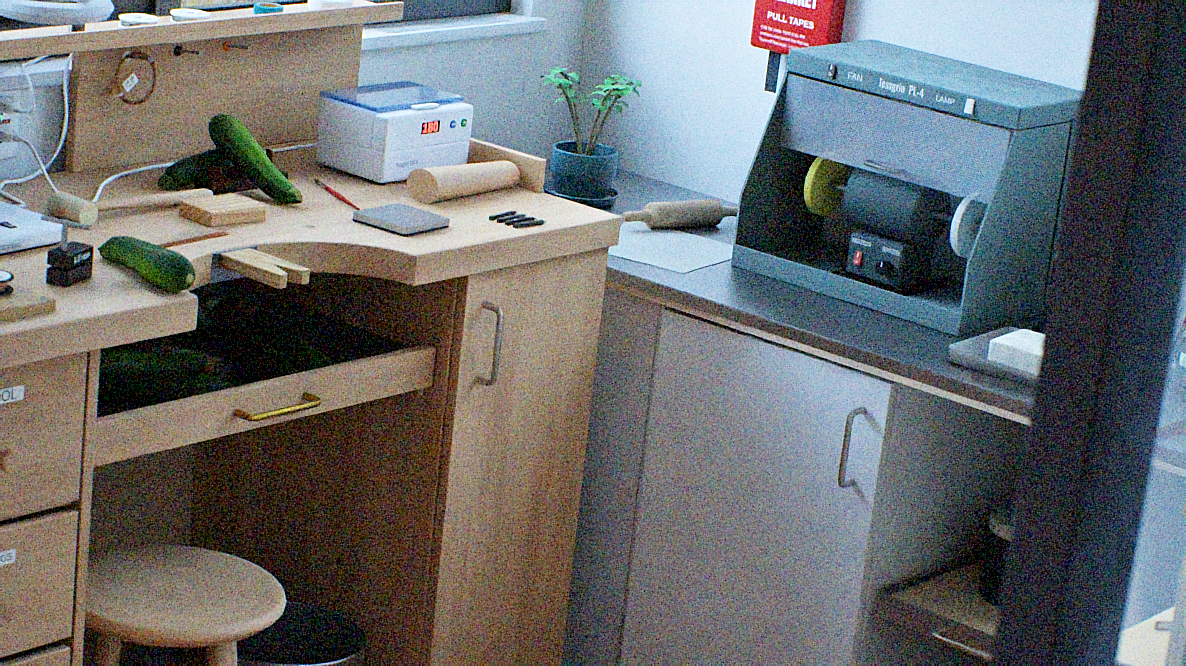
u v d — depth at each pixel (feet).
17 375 11.056
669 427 13.965
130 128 13.508
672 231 14.827
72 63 13.178
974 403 12.758
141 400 12.300
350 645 13.746
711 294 13.729
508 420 13.476
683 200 15.543
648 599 14.219
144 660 14.681
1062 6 14.201
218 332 12.997
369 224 12.949
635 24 15.977
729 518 13.807
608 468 14.347
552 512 13.946
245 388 12.214
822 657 13.567
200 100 13.821
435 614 13.433
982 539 14.164
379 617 13.660
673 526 14.043
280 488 13.976
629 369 14.161
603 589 14.490
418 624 13.495
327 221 12.955
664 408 13.967
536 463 13.738
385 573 13.588
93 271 11.743
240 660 13.160
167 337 12.777
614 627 14.481
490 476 13.482
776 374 13.493
